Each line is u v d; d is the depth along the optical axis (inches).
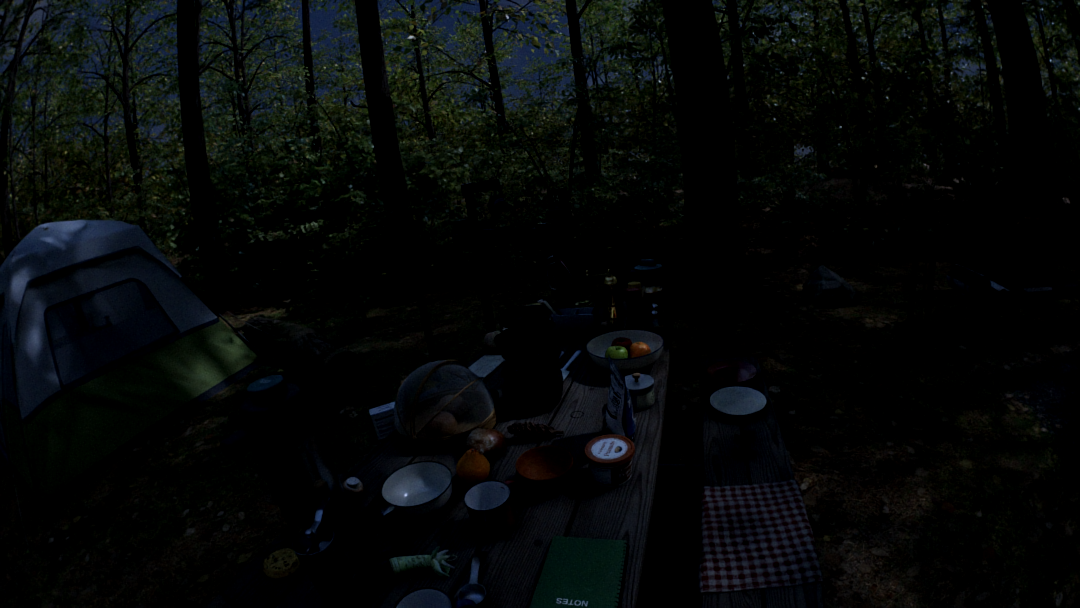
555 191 138.83
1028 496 39.06
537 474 34.51
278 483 25.66
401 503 32.26
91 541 52.15
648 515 28.59
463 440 40.31
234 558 57.63
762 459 48.65
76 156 650.36
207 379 132.56
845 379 92.47
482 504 30.54
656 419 40.91
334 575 20.72
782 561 33.25
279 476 25.52
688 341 132.21
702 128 149.59
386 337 177.40
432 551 27.26
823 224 275.18
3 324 70.33
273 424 24.75
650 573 53.02
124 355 105.10
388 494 31.95
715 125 148.07
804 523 36.84
